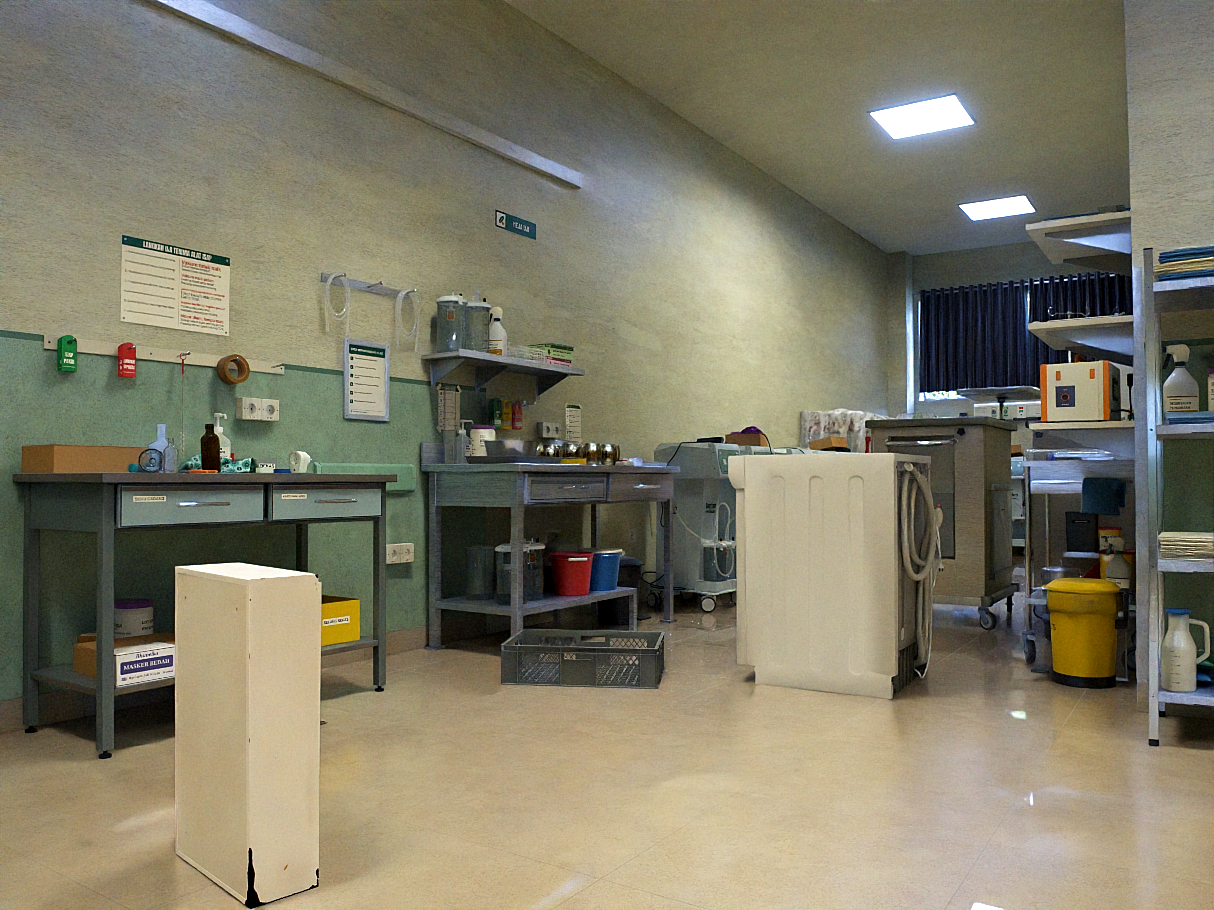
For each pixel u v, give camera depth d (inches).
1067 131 261.80
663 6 193.56
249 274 140.28
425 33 172.02
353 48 157.56
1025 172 297.79
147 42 126.73
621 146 228.06
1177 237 119.74
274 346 143.91
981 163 289.71
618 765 99.78
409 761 100.98
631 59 218.55
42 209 115.08
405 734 111.74
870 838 78.99
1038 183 308.81
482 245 184.81
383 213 163.02
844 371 359.36
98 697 100.96
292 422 146.56
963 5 191.94
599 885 69.98
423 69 171.52
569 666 138.36
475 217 183.17
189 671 73.45
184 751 74.01
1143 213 121.99
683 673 147.30
